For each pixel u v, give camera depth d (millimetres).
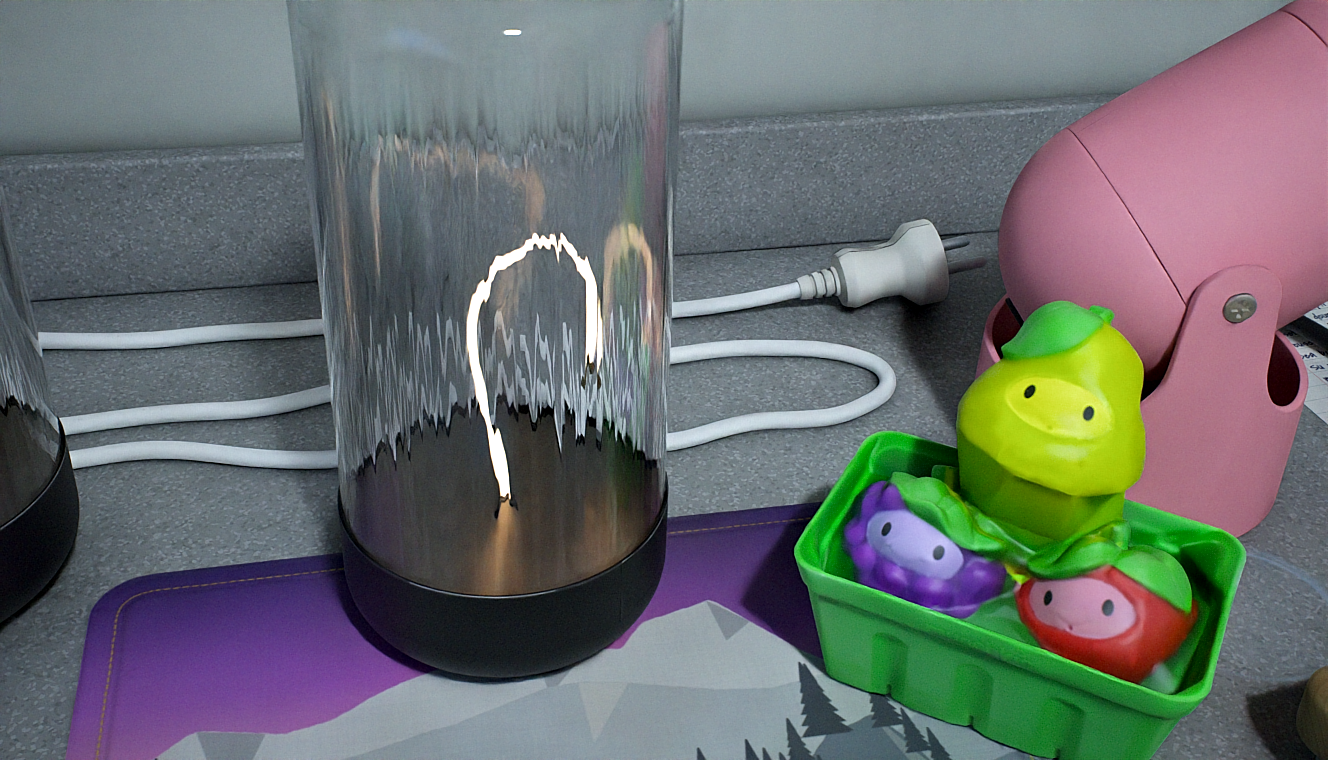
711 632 491
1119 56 692
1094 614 433
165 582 504
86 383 596
